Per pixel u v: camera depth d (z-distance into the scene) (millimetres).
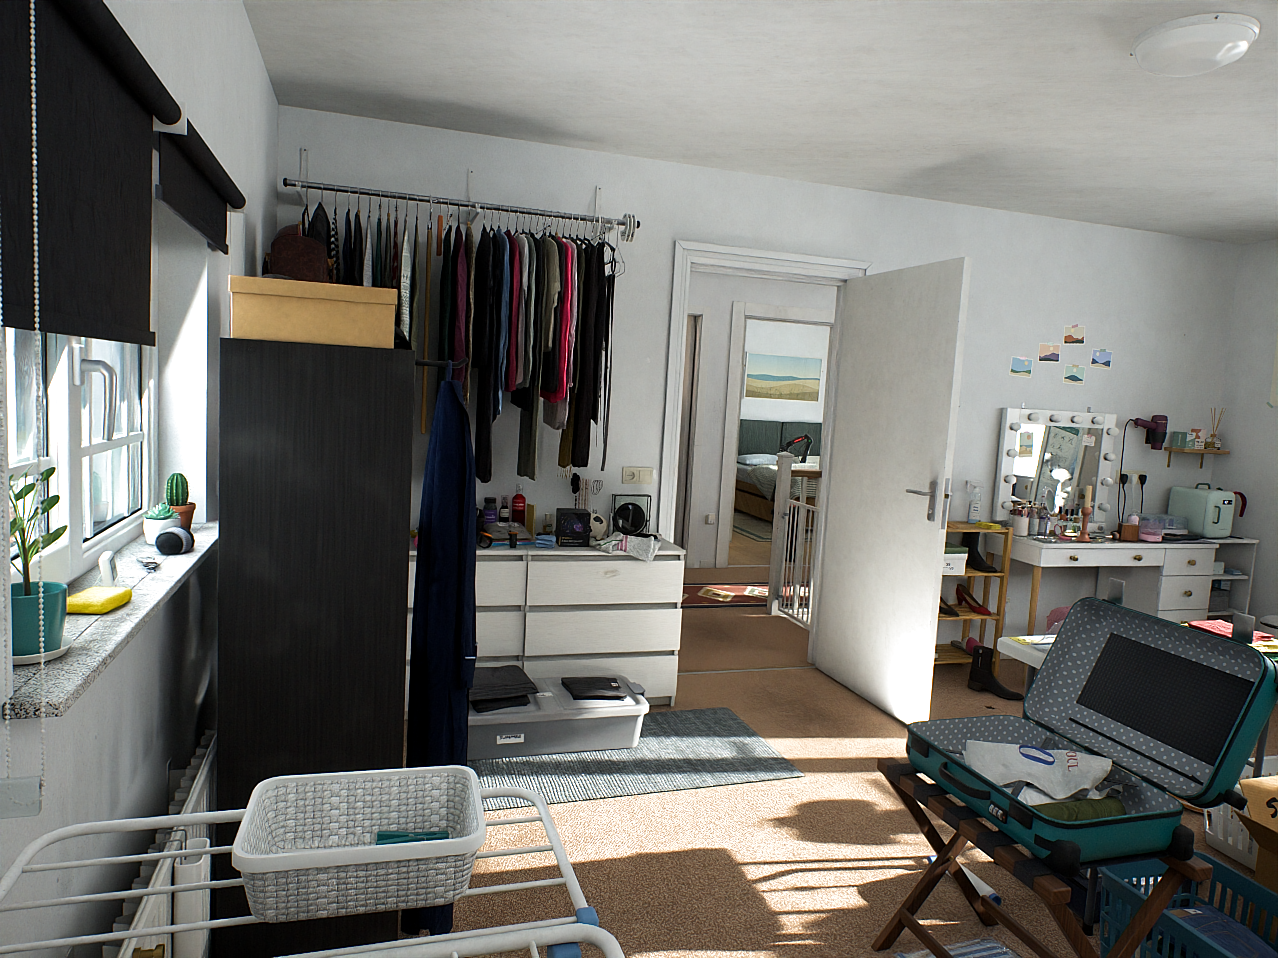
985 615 4449
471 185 3682
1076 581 4960
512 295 3329
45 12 968
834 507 4338
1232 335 5075
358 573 1682
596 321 3455
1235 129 3081
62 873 1165
